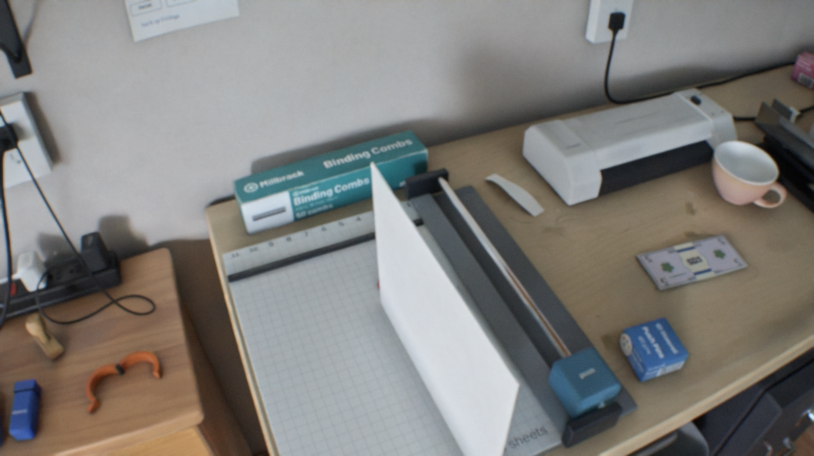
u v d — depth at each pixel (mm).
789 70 1245
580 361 631
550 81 1043
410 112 971
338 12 808
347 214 894
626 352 701
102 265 829
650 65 1113
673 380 680
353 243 822
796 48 1265
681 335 726
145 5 690
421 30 878
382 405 651
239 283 779
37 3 627
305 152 941
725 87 1170
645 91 1155
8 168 719
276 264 794
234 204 914
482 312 741
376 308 748
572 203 895
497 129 1069
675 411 650
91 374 733
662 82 1158
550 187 933
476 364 488
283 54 817
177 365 763
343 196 892
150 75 756
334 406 650
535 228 868
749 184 844
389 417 640
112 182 833
